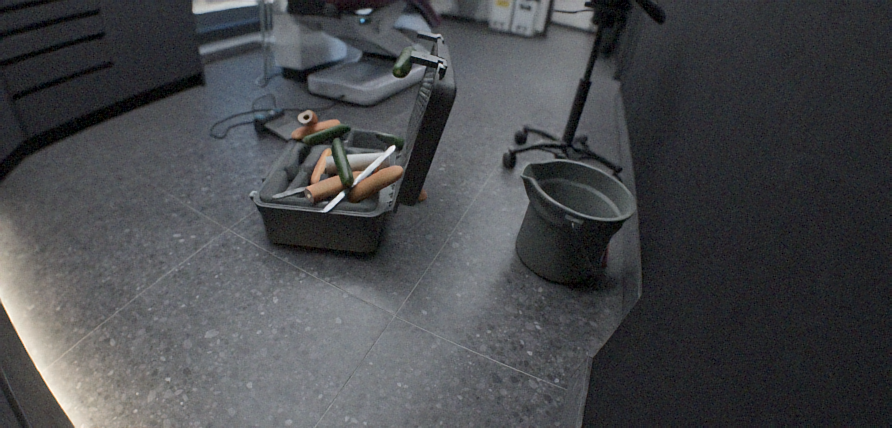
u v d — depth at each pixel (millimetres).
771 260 243
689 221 682
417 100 1176
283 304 830
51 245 859
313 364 712
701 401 266
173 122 1613
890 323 112
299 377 684
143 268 854
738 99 579
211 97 1915
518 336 817
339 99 1954
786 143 260
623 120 1949
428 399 675
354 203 920
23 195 1030
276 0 1908
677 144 907
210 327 747
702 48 857
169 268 869
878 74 151
